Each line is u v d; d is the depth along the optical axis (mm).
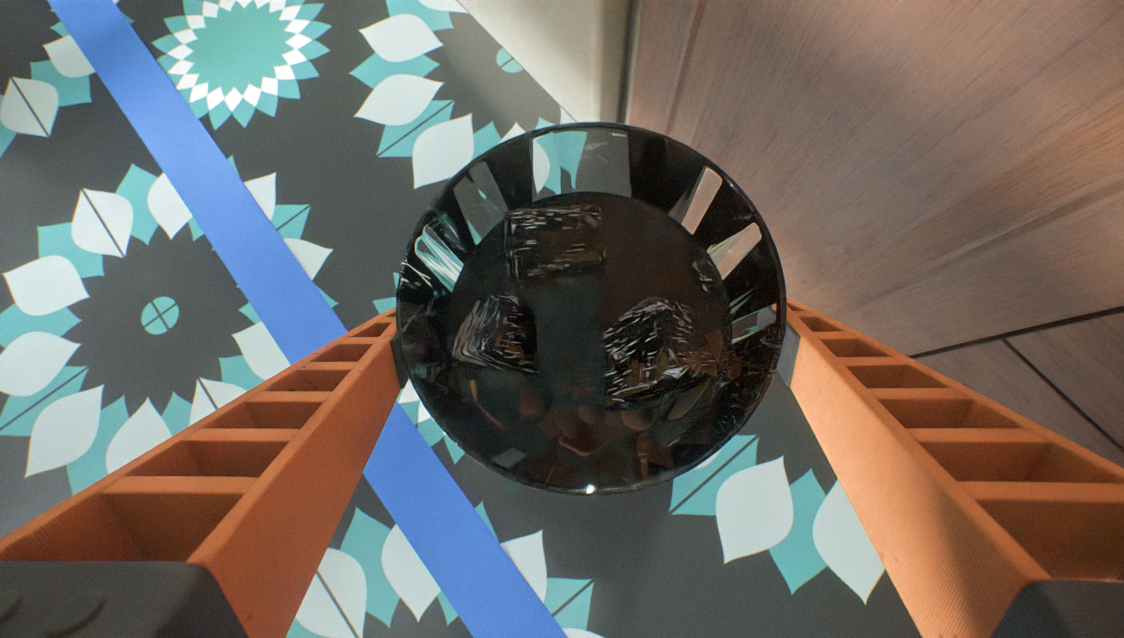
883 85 352
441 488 220
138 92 281
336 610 211
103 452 233
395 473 223
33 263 259
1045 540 64
